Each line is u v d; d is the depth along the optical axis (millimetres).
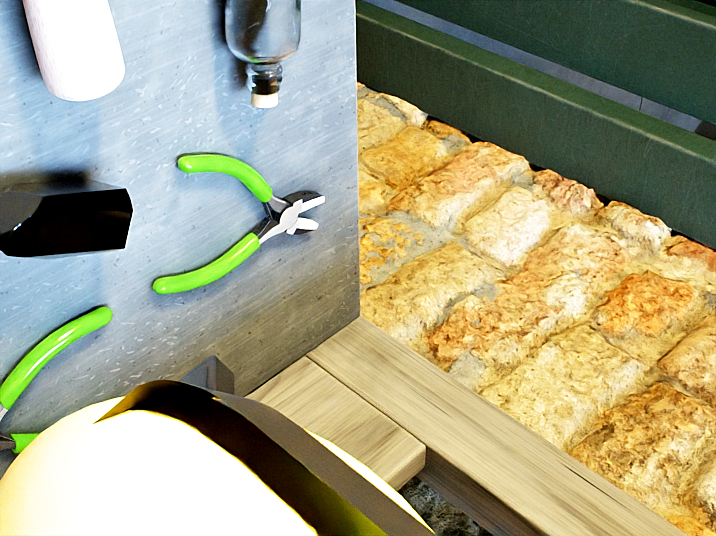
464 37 2139
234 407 92
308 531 88
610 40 939
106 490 86
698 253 914
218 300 593
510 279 903
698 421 740
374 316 844
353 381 672
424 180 1007
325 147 601
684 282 889
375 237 944
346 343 702
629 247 934
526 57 2369
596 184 981
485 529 685
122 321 540
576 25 960
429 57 1075
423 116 1133
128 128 481
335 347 699
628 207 953
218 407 103
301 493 93
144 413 99
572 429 744
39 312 493
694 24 865
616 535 568
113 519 83
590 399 762
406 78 1120
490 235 943
